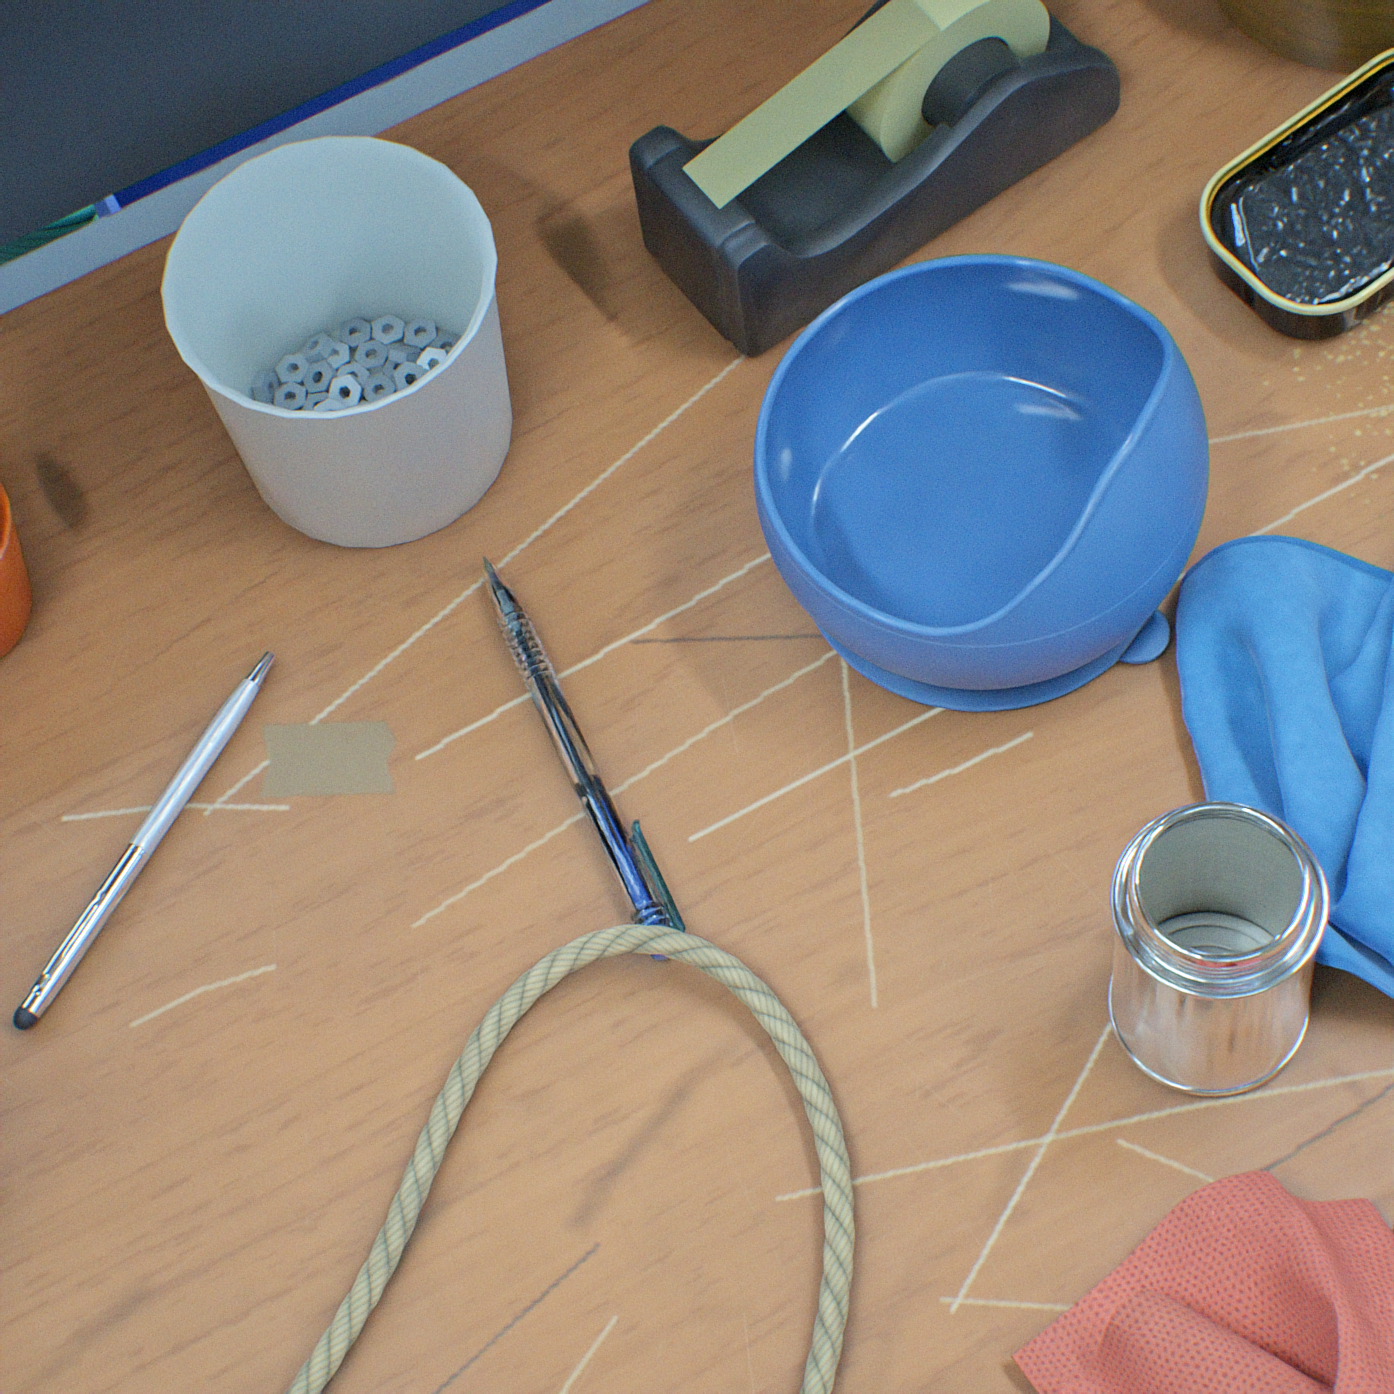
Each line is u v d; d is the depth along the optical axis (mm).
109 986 1049
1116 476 990
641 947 1023
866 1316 985
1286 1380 935
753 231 1082
